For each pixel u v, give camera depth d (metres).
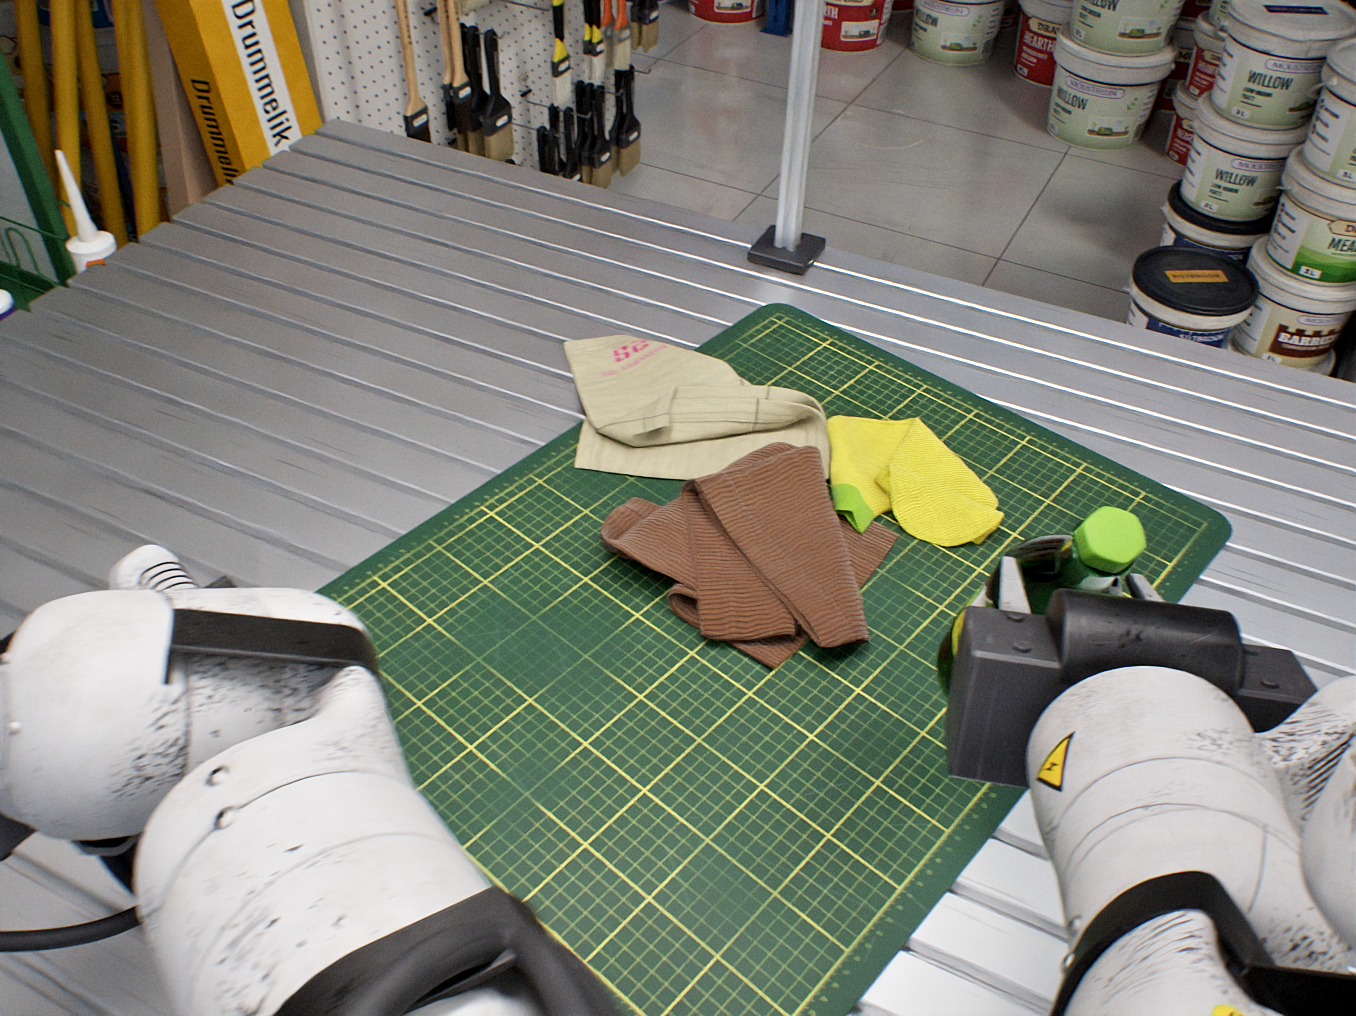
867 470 0.908
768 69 3.441
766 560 0.820
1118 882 0.311
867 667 0.787
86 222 1.286
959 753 0.434
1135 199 2.908
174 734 0.317
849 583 0.808
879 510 0.891
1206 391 1.022
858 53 3.537
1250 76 1.975
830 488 0.917
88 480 0.912
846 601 0.794
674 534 0.835
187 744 0.321
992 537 0.880
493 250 1.171
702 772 0.724
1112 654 0.412
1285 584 0.854
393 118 2.094
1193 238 2.178
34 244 1.555
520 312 1.092
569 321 1.082
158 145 2.456
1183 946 0.263
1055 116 3.116
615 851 0.683
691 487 0.857
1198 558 0.868
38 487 0.905
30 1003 0.615
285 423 0.967
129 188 2.238
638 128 2.682
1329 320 2.015
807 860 0.681
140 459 0.931
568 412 0.986
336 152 1.317
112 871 0.383
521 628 0.806
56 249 1.539
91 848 0.375
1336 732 0.371
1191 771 0.342
